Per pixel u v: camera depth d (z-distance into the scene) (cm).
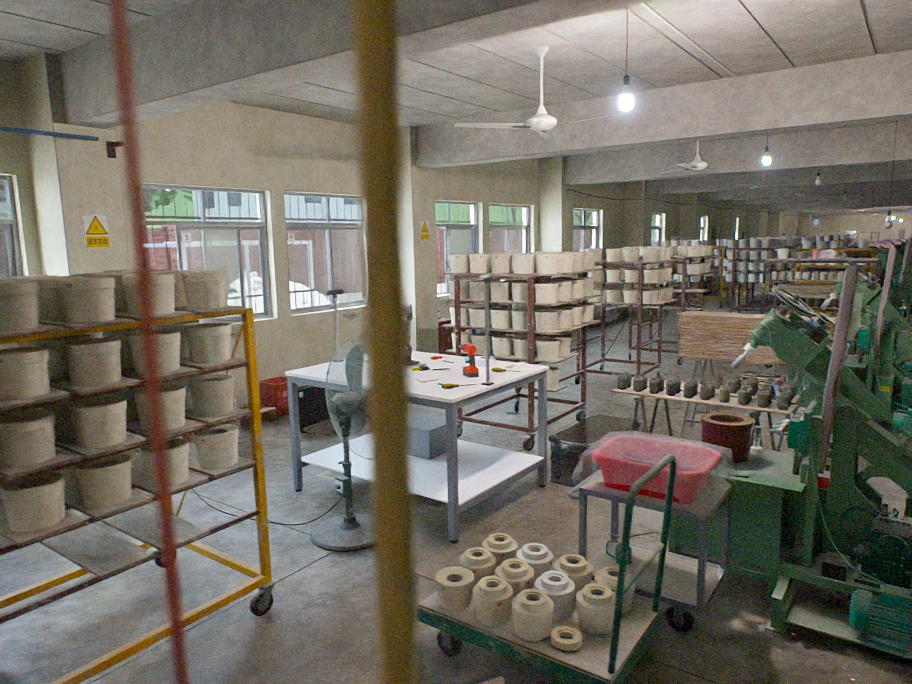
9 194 514.9
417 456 481.8
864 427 314.9
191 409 308.5
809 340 323.7
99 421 250.8
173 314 268.6
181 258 638.2
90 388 244.9
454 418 383.8
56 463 236.6
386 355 51.7
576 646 251.1
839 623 293.9
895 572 290.9
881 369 599.3
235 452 303.5
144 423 273.6
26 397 230.5
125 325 256.1
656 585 274.5
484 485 423.8
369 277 51.0
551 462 488.5
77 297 242.2
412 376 444.5
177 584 67.1
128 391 283.4
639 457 336.4
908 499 315.2
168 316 266.8
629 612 276.8
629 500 225.6
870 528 311.0
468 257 595.4
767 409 401.6
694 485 290.8
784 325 330.6
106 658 259.8
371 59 48.2
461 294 598.2
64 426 264.4
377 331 51.5
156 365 63.5
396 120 49.8
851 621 283.8
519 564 290.5
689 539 347.2
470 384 407.1
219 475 291.2
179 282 299.0
